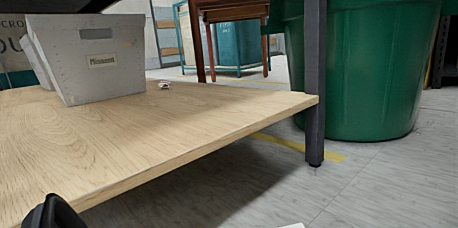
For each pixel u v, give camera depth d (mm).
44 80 1293
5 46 1636
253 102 619
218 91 808
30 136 523
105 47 819
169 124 508
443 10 785
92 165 353
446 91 1315
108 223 552
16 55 1679
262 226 497
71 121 613
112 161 360
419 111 1057
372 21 673
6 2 1262
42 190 299
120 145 419
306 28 602
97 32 1183
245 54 2614
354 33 699
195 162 799
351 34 703
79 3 1456
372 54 704
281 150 823
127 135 467
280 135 950
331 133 845
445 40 1305
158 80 1260
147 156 365
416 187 568
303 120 932
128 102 777
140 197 638
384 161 692
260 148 854
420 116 999
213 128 457
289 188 612
